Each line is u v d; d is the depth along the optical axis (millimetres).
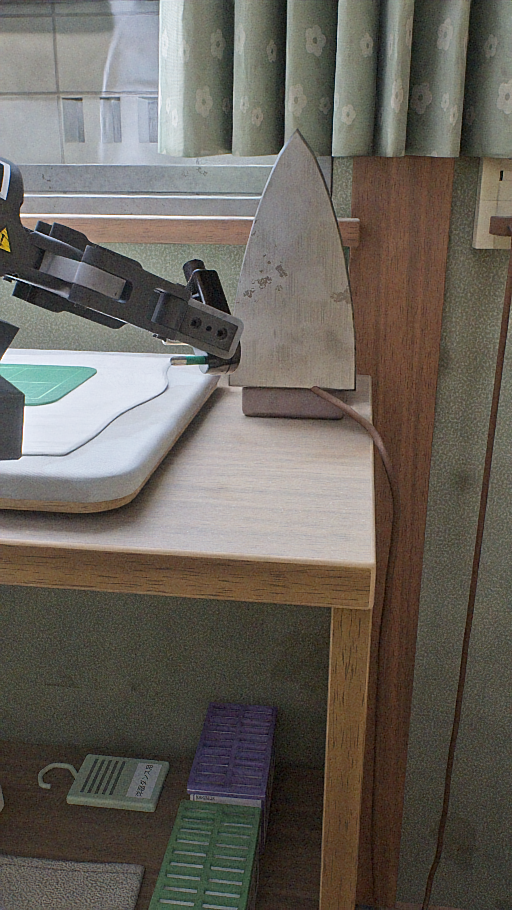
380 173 808
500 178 786
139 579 459
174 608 1010
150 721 1068
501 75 712
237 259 865
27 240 346
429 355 859
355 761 503
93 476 476
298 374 676
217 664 1027
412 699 1006
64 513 500
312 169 624
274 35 765
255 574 448
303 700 1027
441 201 809
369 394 788
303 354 670
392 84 707
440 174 802
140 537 467
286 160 624
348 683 486
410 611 956
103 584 463
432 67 743
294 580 447
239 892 741
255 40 738
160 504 515
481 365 867
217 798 873
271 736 946
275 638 1004
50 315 911
